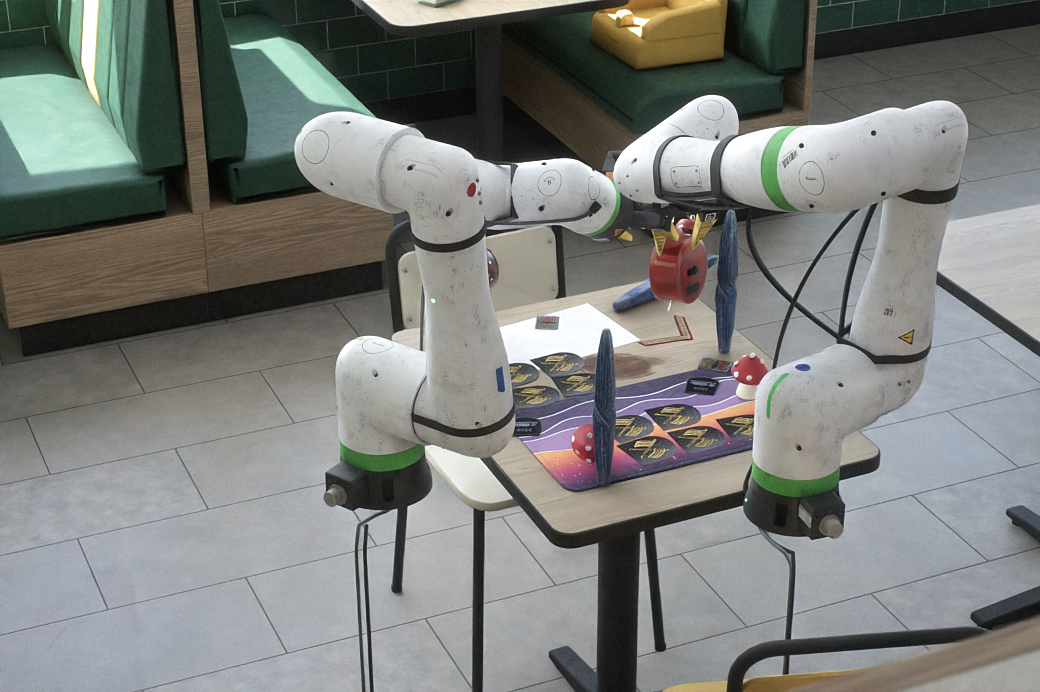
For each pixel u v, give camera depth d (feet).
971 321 17.497
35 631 13.424
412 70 21.579
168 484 15.112
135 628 13.450
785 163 9.156
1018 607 13.390
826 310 17.705
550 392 11.269
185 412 16.106
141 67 16.259
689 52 18.940
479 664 12.569
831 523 9.734
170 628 13.448
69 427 15.896
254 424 15.926
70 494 14.989
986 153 21.004
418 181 8.902
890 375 9.945
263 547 14.331
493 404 9.561
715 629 13.409
